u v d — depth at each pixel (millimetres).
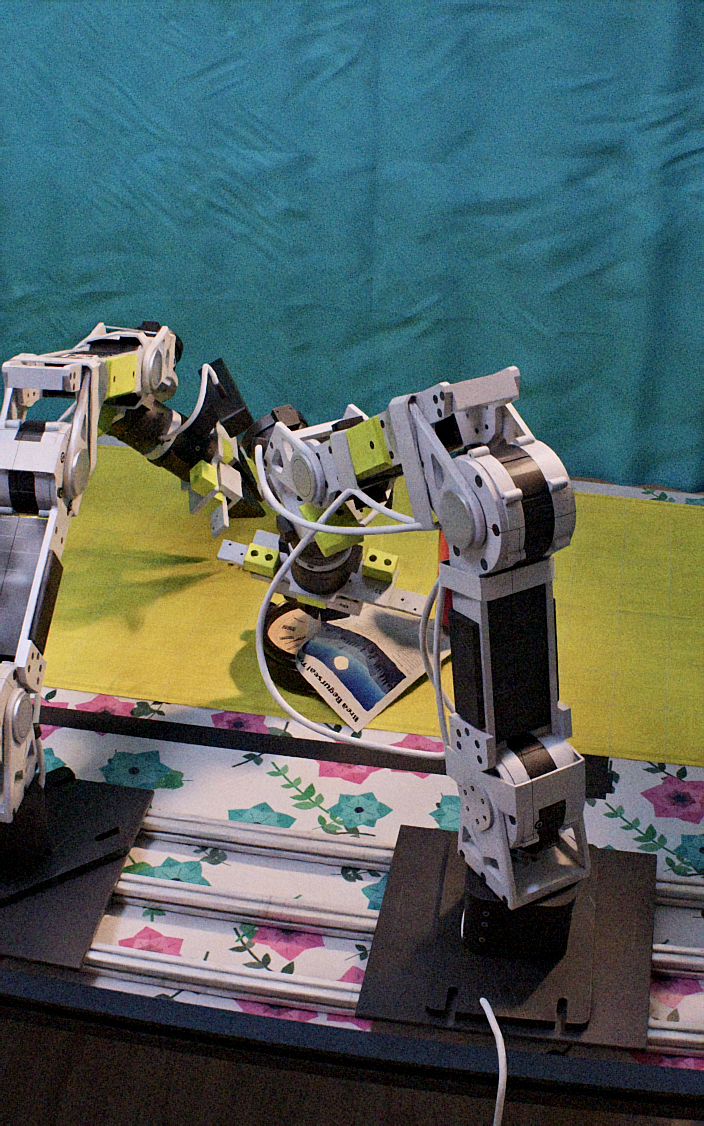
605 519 1843
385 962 1200
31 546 1254
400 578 1714
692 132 1655
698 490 1910
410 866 1294
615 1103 1200
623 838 1373
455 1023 1149
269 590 1201
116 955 1201
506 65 1645
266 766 1436
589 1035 1143
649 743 1487
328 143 1727
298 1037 1189
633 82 1632
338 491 1237
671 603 1696
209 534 1776
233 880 1306
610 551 1782
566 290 1784
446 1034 1172
